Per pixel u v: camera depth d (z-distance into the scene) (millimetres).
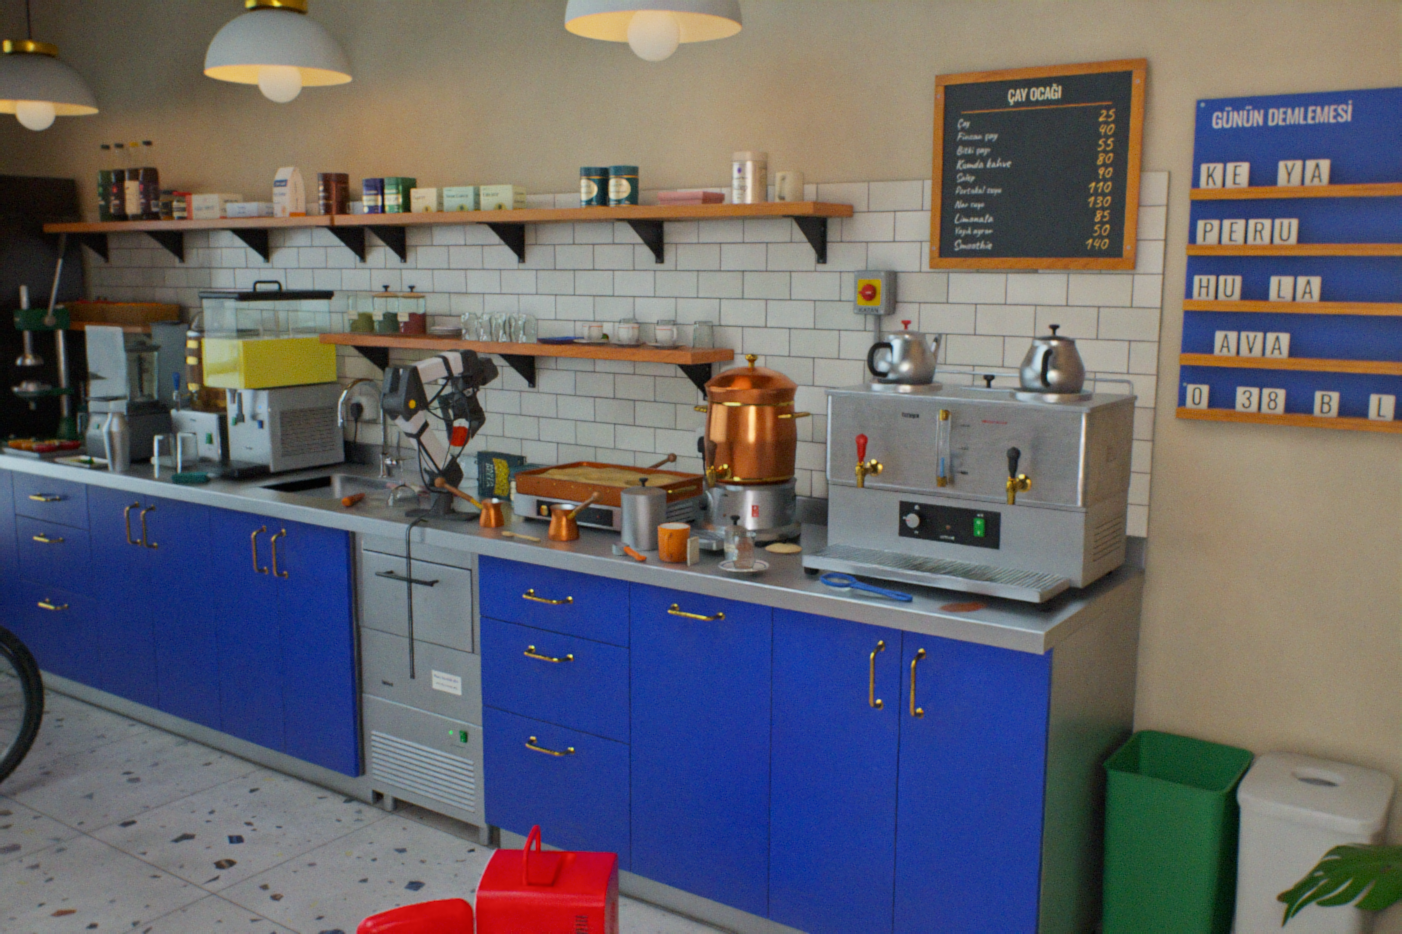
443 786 3557
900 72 3153
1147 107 2831
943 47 3082
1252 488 2808
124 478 4163
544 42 3779
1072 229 2939
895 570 2731
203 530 4016
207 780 3975
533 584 3229
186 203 4624
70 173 5303
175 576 4138
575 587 3149
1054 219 2960
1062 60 2924
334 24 4281
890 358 2915
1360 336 2636
